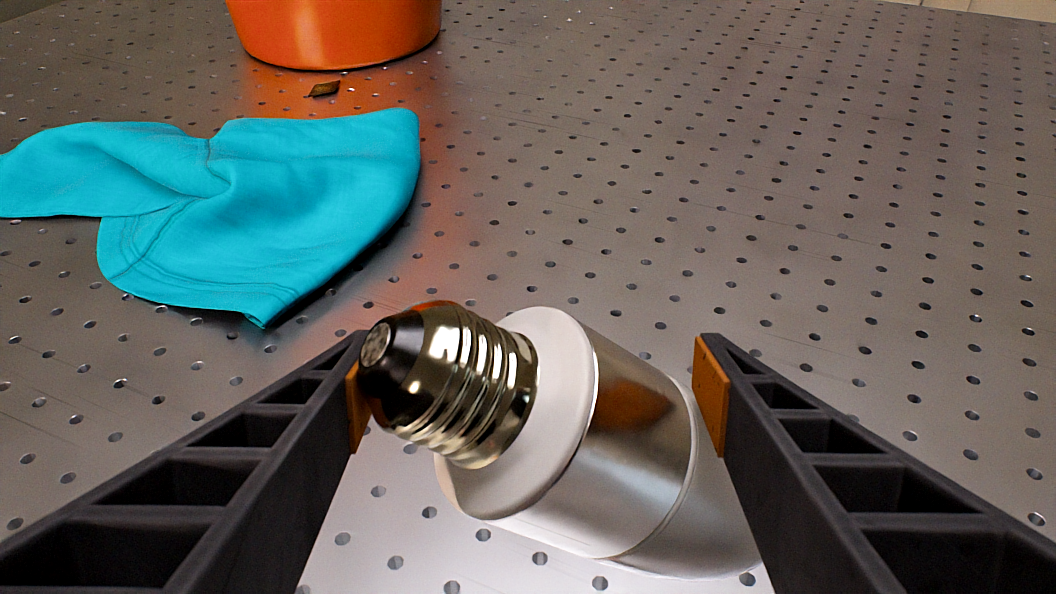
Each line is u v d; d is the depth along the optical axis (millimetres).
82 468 333
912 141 562
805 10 782
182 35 736
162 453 100
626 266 445
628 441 140
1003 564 85
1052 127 579
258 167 445
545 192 509
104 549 86
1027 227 475
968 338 396
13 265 449
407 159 497
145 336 400
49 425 353
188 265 444
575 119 593
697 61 681
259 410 114
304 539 108
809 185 515
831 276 437
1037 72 658
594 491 138
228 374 378
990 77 651
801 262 447
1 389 375
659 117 595
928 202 498
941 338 396
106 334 401
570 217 486
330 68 661
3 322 409
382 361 128
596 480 137
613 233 472
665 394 153
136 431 349
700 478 153
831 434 114
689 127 584
